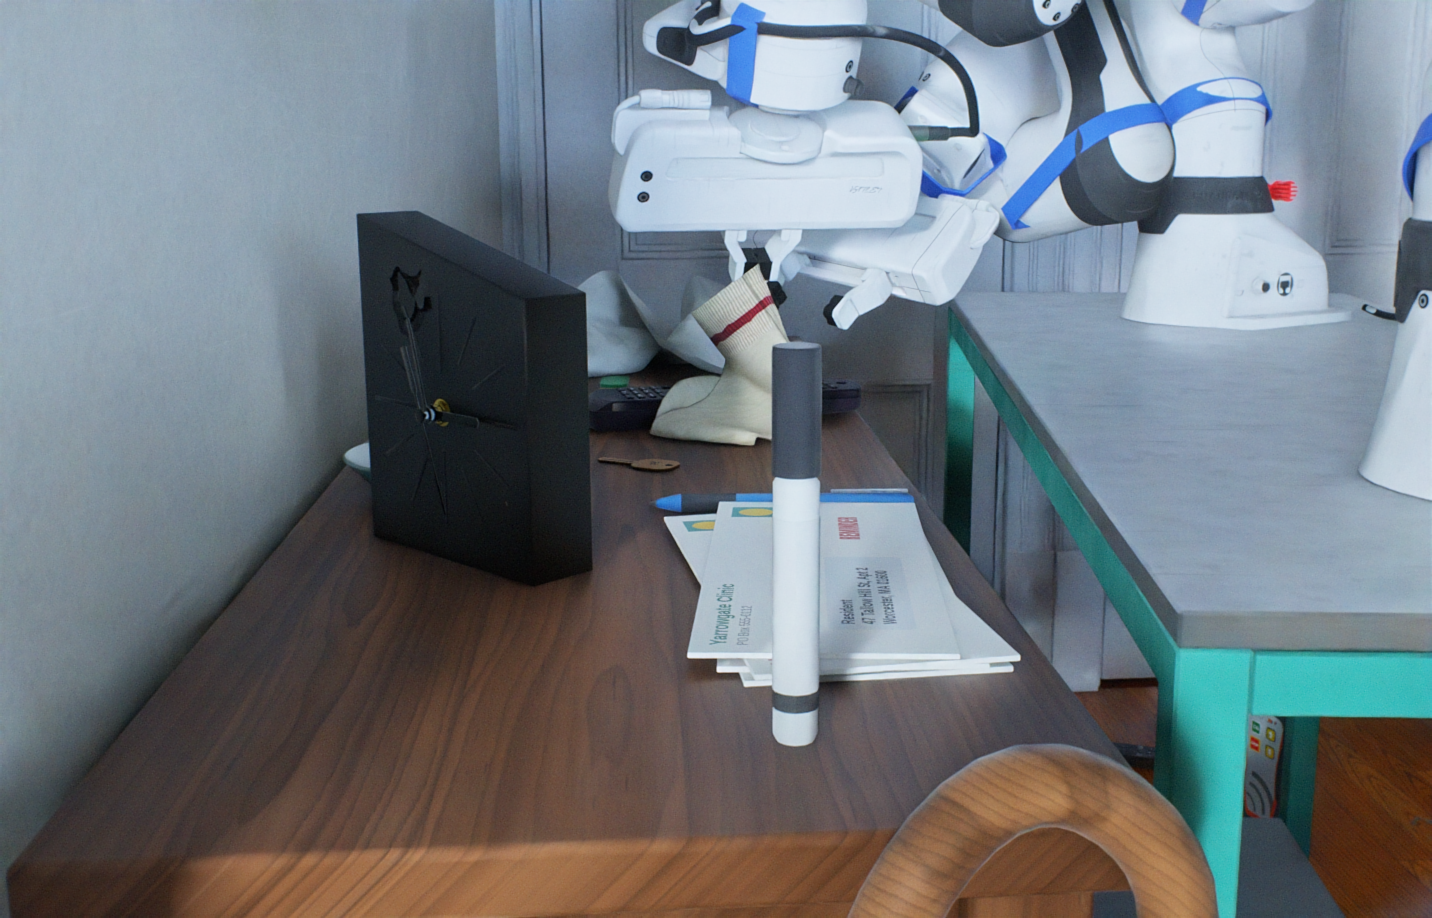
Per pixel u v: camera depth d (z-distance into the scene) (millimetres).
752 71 900
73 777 587
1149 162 1139
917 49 2538
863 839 461
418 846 452
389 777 500
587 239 2543
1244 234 1436
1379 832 2212
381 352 759
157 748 523
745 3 887
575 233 2539
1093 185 1140
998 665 597
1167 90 1440
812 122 984
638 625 651
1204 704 613
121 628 644
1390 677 610
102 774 502
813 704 524
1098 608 2724
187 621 737
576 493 715
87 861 443
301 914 449
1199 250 1443
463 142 1960
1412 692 610
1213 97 1419
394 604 679
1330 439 934
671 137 935
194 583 750
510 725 543
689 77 2516
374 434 774
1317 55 2586
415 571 729
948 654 593
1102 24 1156
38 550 557
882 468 946
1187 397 1077
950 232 1095
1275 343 1340
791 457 503
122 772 504
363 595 692
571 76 2487
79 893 442
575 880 455
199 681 585
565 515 712
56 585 573
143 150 684
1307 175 2627
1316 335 1390
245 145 863
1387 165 2648
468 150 2017
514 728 540
